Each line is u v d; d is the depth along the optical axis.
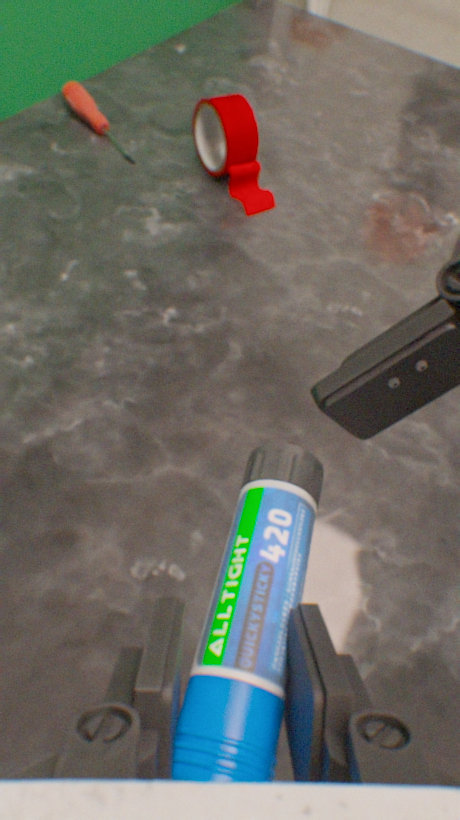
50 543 0.408
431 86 0.952
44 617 0.378
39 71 0.732
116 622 0.382
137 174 0.691
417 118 0.876
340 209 0.704
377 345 0.133
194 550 0.419
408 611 0.413
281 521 0.155
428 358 0.134
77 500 0.430
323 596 0.412
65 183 0.661
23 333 0.520
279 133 0.794
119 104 0.783
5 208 0.620
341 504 0.458
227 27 0.984
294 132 0.801
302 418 0.504
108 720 0.096
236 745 0.119
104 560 0.406
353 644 0.394
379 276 0.637
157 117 0.776
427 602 0.419
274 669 0.132
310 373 0.537
